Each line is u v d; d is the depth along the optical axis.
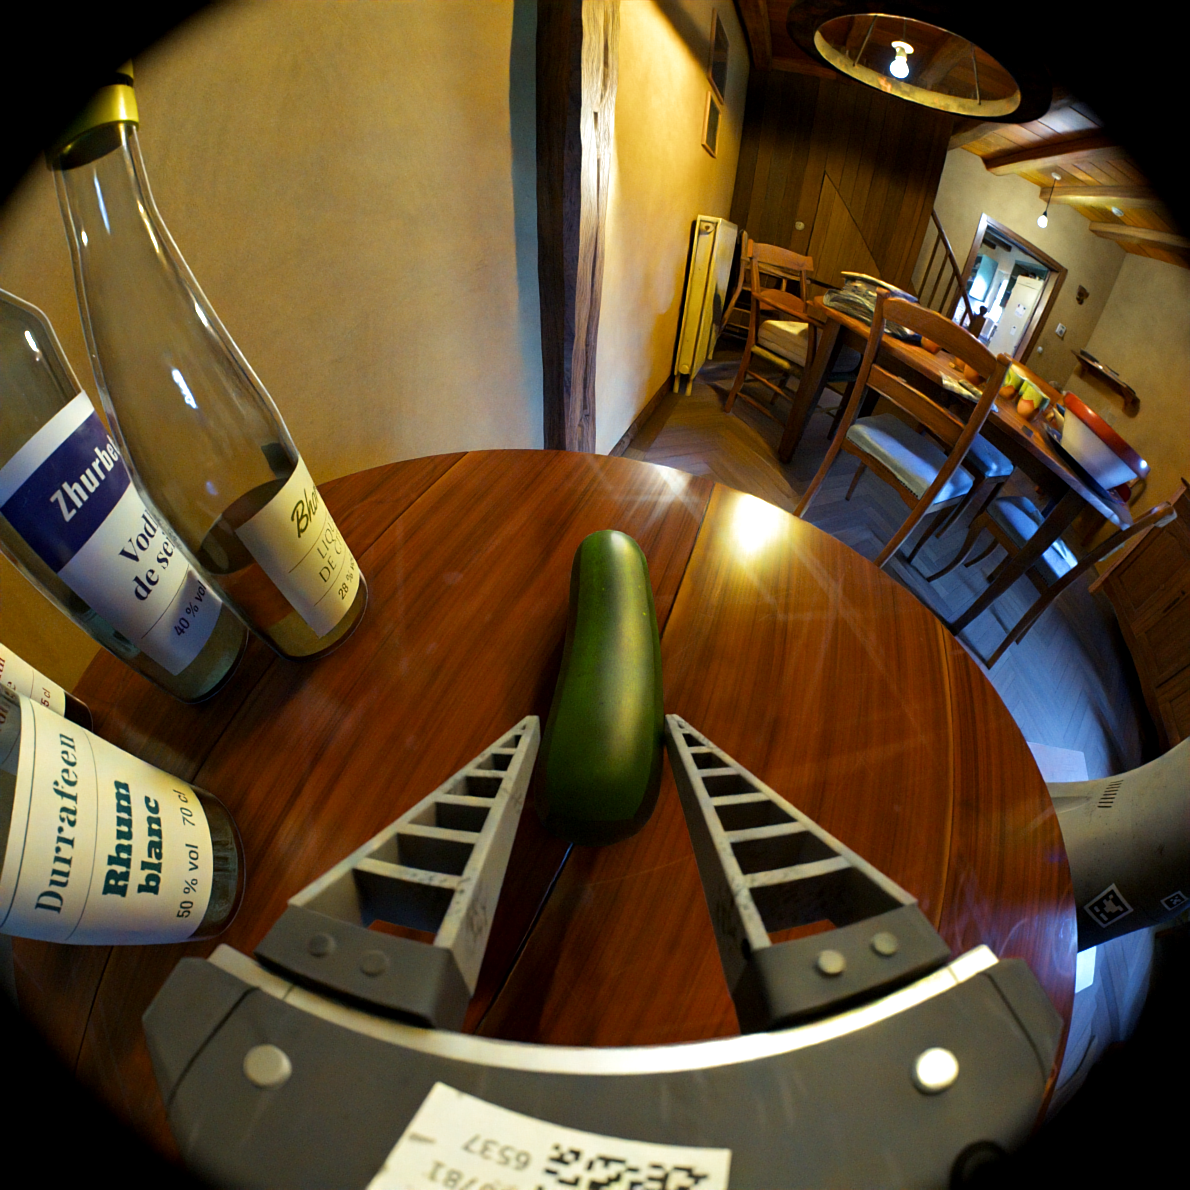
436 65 0.169
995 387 0.530
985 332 2.676
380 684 0.183
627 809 0.108
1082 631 1.119
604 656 0.148
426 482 0.280
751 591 0.227
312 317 0.284
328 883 0.051
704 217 1.225
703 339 1.793
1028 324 1.726
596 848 0.144
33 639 0.113
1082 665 0.991
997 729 0.165
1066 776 0.258
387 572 0.227
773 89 1.043
